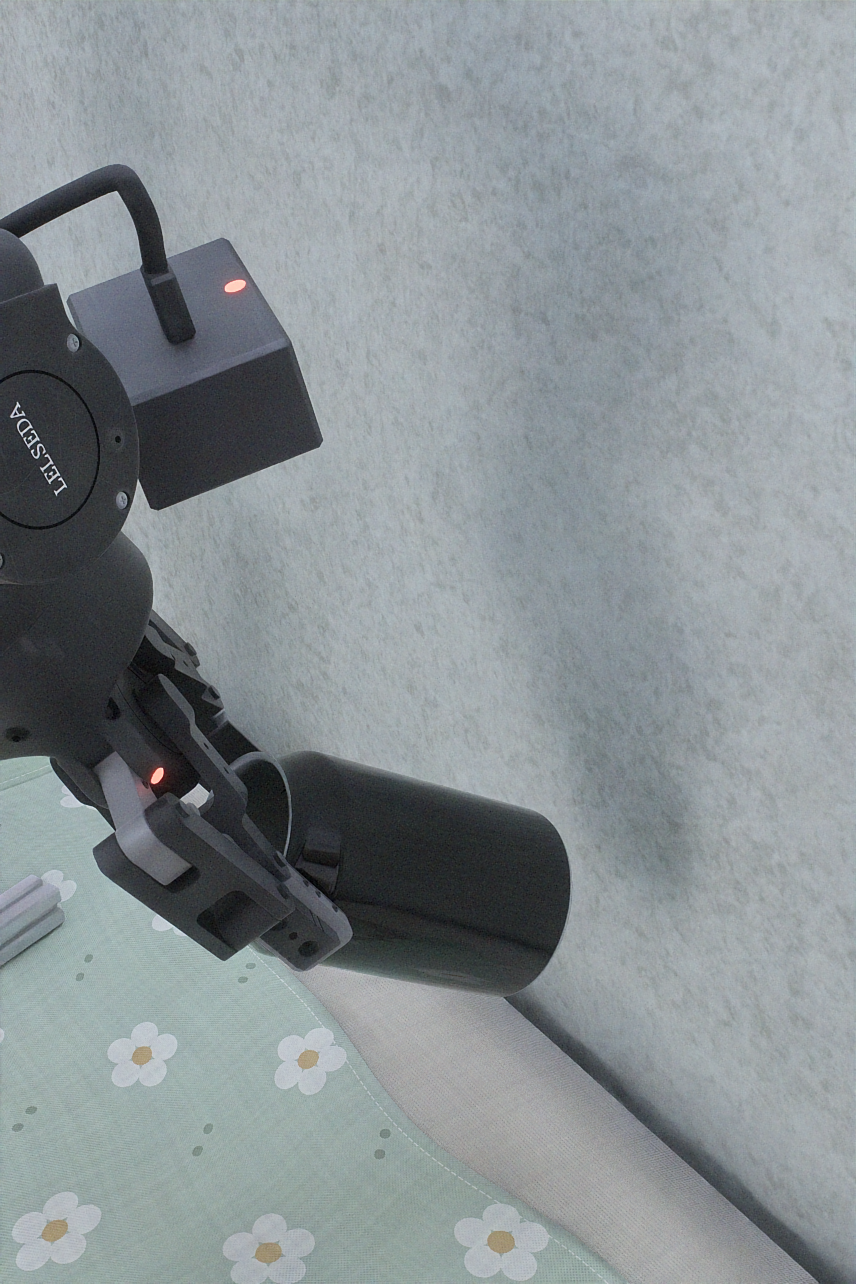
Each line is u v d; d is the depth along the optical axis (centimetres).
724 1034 64.6
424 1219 64.5
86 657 44.3
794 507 52.8
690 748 60.9
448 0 59.5
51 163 93.0
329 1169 66.8
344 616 80.3
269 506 83.4
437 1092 70.4
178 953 78.3
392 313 68.7
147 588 46.2
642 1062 70.1
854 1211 61.1
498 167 60.0
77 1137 68.7
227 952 47.5
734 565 56.0
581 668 65.2
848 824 55.1
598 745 65.8
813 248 48.9
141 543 98.8
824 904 57.4
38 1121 69.5
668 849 64.0
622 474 59.4
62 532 37.9
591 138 55.5
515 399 63.4
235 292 43.5
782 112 48.3
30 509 37.2
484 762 73.5
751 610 55.9
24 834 86.8
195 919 46.2
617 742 64.6
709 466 55.5
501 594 68.3
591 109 55.0
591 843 68.3
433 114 62.3
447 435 68.1
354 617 79.5
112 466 38.9
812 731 55.2
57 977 77.2
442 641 73.3
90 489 38.4
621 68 53.3
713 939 63.3
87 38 84.5
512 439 64.4
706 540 56.7
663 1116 70.0
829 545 52.0
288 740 89.9
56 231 95.3
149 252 40.9
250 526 85.9
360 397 72.9
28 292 37.1
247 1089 70.7
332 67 66.9
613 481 60.0
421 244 65.5
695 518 56.9
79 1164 67.4
